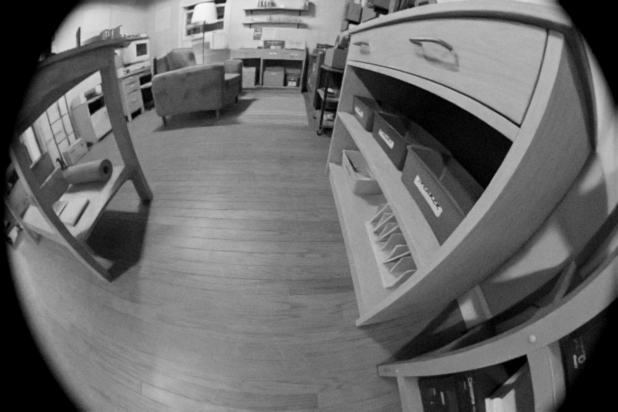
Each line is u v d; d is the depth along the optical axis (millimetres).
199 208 816
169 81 1157
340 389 388
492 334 370
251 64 2681
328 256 744
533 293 277
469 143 599
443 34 176
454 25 146
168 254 611
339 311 586
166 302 477
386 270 599
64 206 330
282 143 1372
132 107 1660
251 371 397
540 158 114
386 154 564
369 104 832
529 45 55
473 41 129
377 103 829
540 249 294
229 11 1827
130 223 656
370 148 583
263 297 585
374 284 570
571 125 71
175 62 1155
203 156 1141
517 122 110
